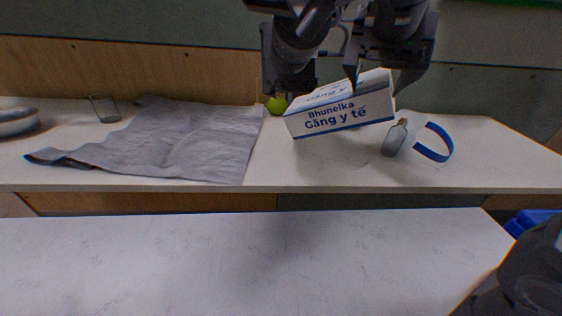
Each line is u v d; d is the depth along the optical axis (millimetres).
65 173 399
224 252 301
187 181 405
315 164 474
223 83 651
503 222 1261
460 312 252
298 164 470
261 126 596
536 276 175
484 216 388
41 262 273
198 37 570
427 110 752
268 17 551
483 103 747
